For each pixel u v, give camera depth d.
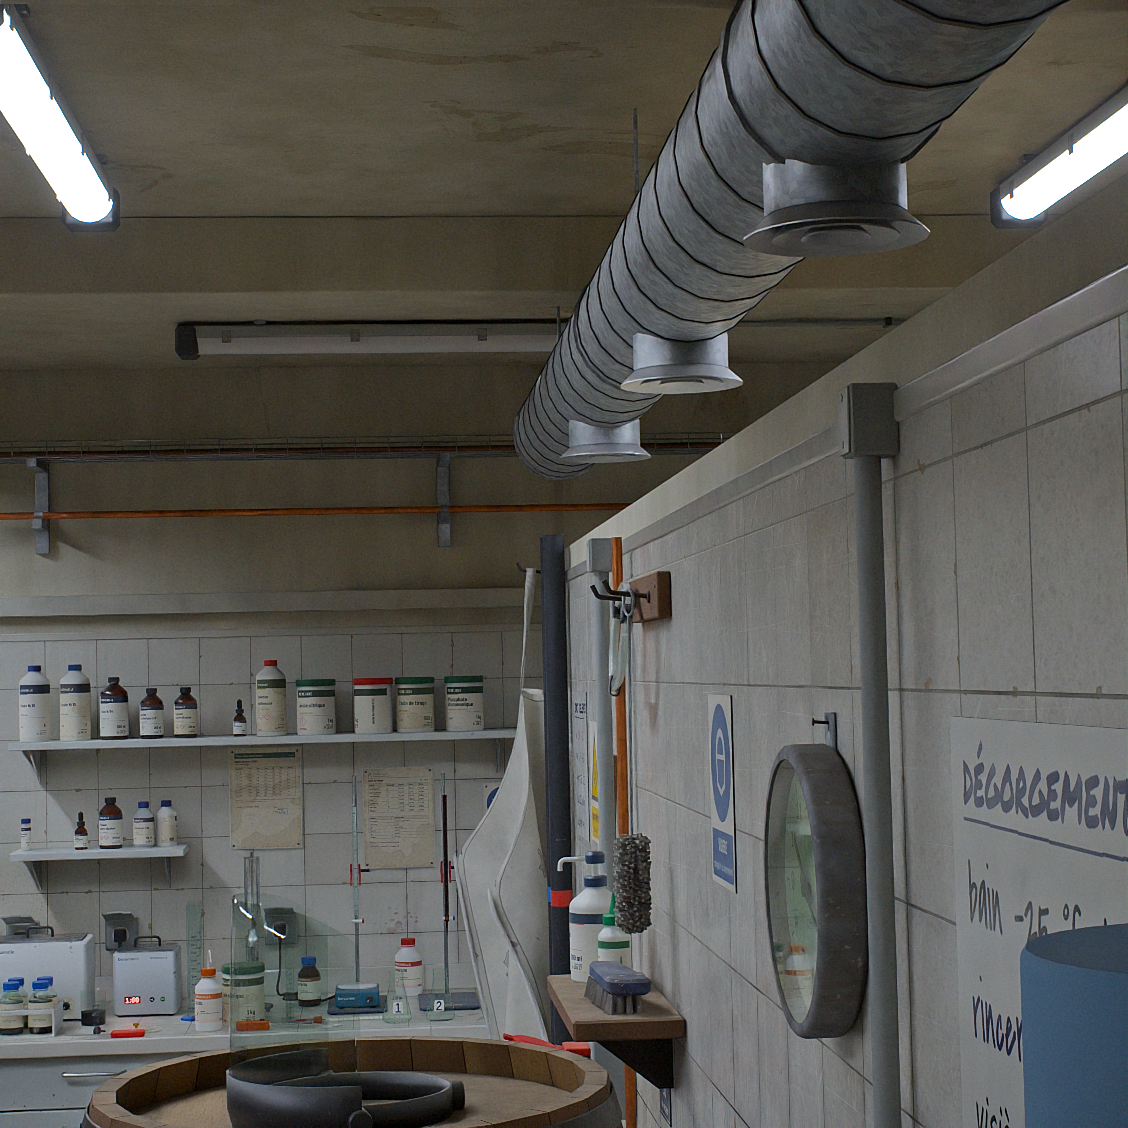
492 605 6.276
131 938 6.116
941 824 1.384
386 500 6.308
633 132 3.476
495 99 3.401
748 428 2.091
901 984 1.499
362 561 6.292
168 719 6.211
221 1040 5.510
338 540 6.289
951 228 4.351
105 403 6.248
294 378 6.302
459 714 6.136
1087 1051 0.635
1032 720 1.187
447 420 6.337
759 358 6.339
